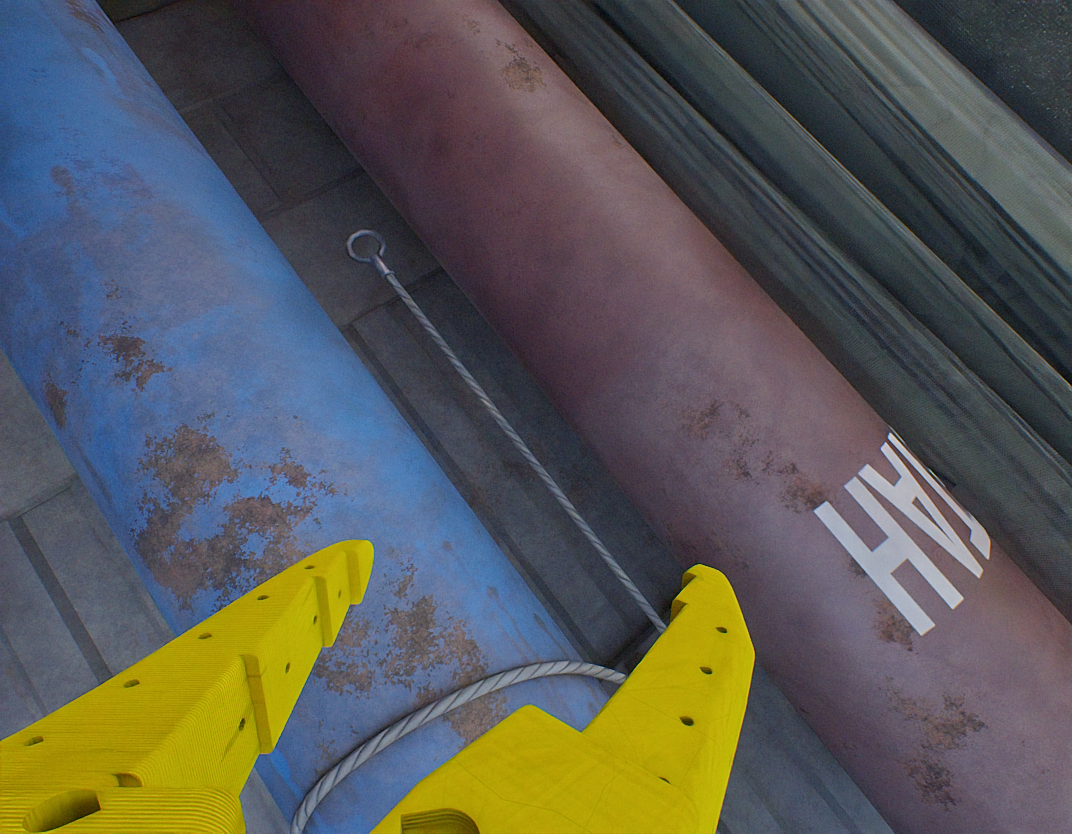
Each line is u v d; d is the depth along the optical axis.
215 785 0.068
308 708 0.325
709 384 0.431
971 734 0.385
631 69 0.567
